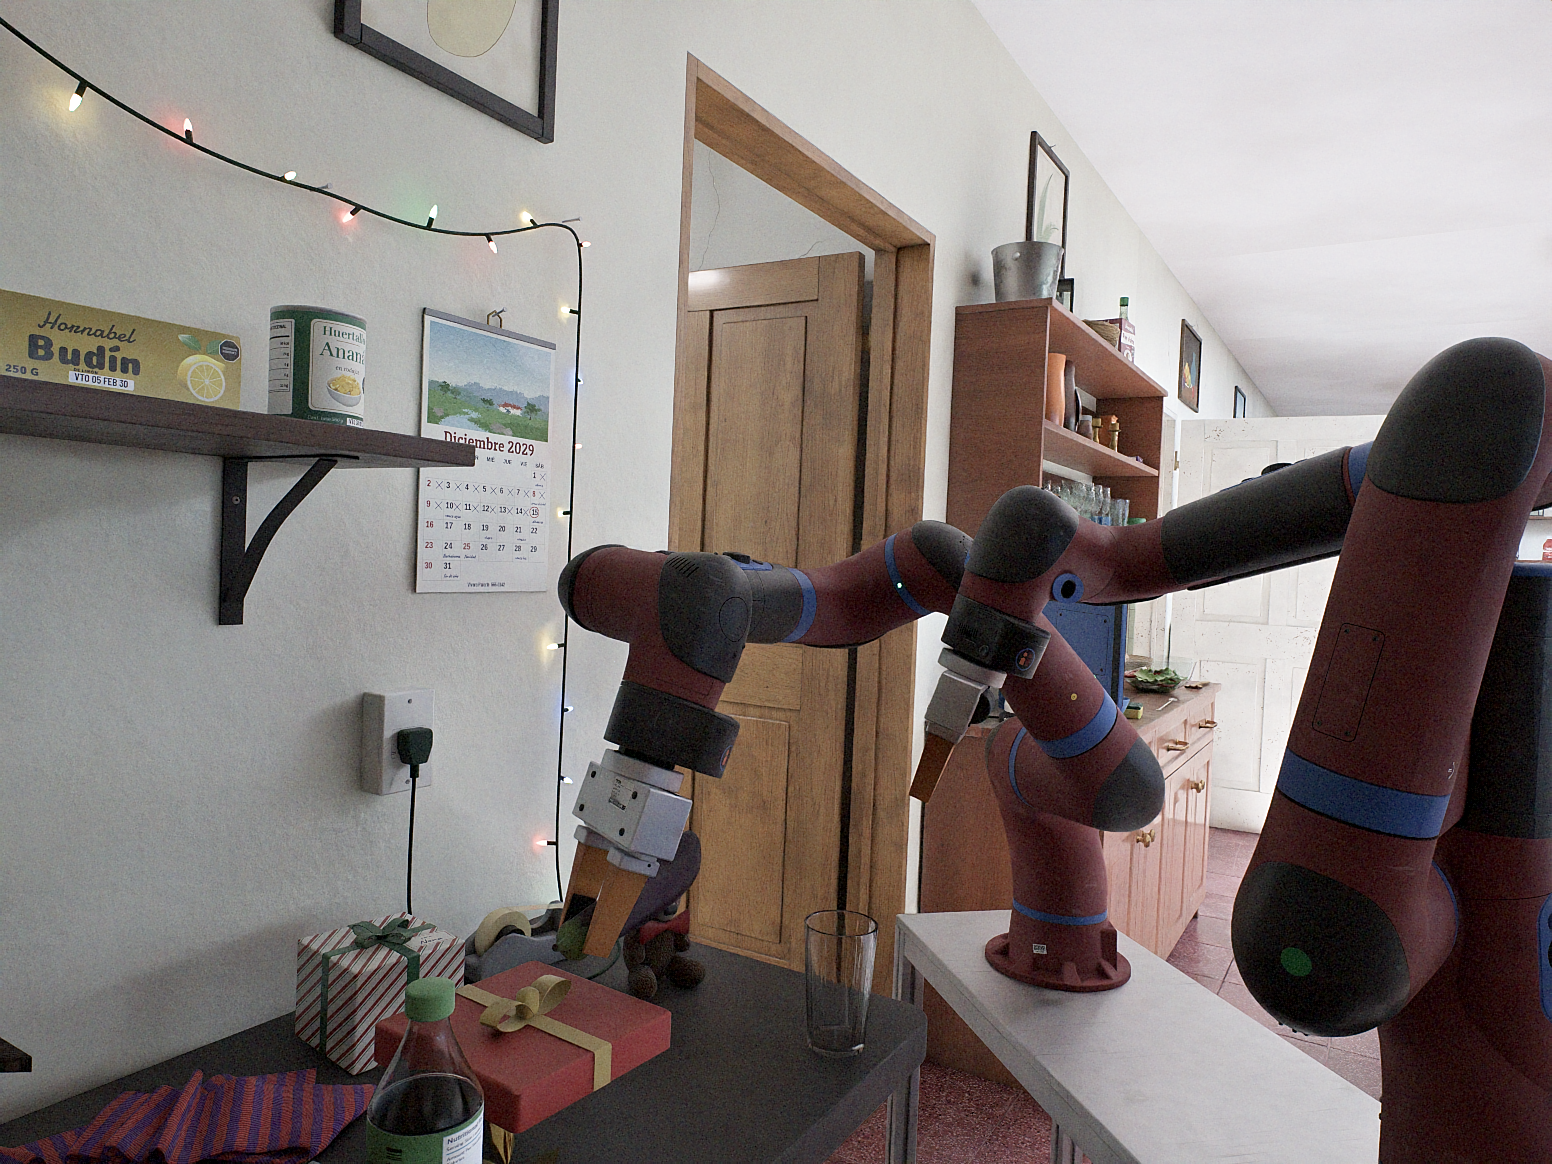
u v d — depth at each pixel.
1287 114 3.179
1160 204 4.003
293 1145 0.839
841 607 1.201
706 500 2.776
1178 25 2.689
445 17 1.215
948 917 1.707
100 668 0.934
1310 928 0.720
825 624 1.194
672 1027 1.102
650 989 1.156
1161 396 3.707
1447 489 0.676
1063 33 2.753
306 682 1.112
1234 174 3.672
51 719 0.902
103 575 0.933
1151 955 1.575
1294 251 4.511
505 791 1.370
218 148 1.003
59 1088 0.922
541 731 1.422
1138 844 2.677
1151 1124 1.093
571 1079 0.756
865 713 2.560
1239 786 5.001
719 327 2.756
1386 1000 0.721
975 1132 2.257
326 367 0.950
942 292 2.547
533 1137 0.886
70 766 0.917
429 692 1.207
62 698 0.909
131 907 0.968
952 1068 2.539
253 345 1.043
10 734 0.876
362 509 1.161
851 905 2.580
